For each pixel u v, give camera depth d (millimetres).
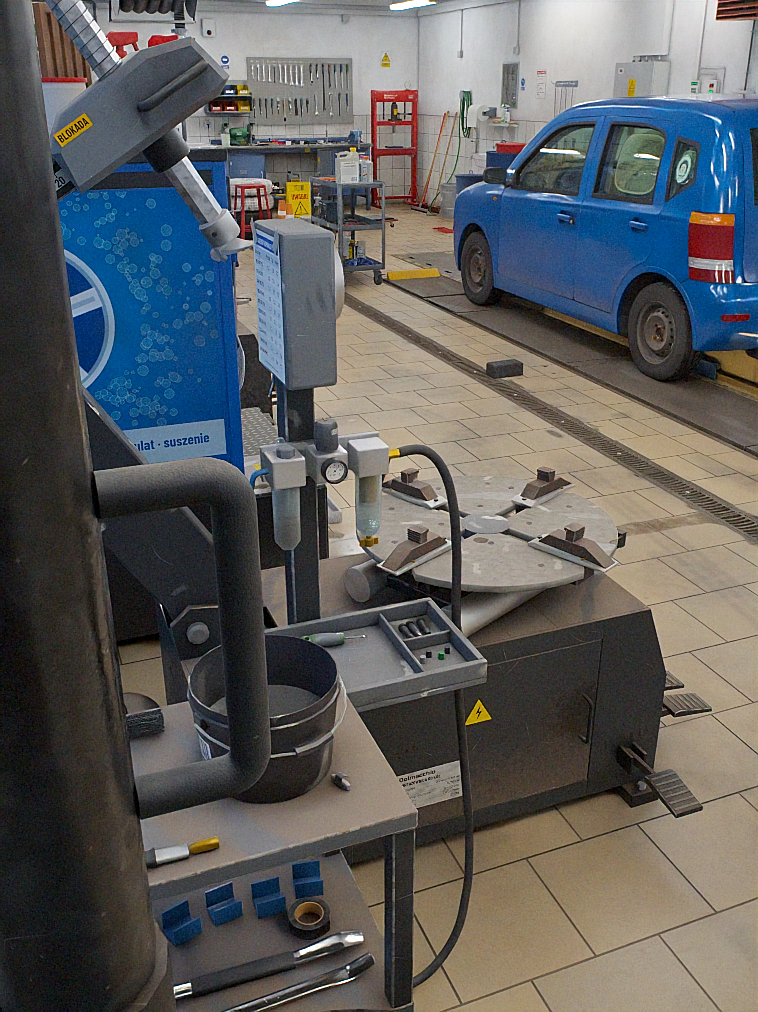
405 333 6675
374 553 2023
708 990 1813
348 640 1648
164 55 1494
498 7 11316
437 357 6080
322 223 8339
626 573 3373
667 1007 1780
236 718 400
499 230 6948
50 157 298
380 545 2058
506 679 2027
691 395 5291
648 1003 1788
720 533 3676
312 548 1607
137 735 1234
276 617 2073
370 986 1267
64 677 336
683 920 1966
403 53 13433
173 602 1884
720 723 2576
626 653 2131
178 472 349
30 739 337
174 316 2555
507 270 6937
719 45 8081
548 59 10503
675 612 3122
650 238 5357
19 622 319
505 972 1851
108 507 342
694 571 3387
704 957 1882
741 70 7893
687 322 5232
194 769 408
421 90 13603
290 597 1649
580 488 4089
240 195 10531
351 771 1180
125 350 2541
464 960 1877
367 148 13069
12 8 266
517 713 2077
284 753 1079
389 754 1985
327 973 1278
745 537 3643
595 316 5992
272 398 4824
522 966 1864
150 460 2682
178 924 1358
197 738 1240
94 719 351
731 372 6476
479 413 5033
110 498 341
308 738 1102
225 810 1116
